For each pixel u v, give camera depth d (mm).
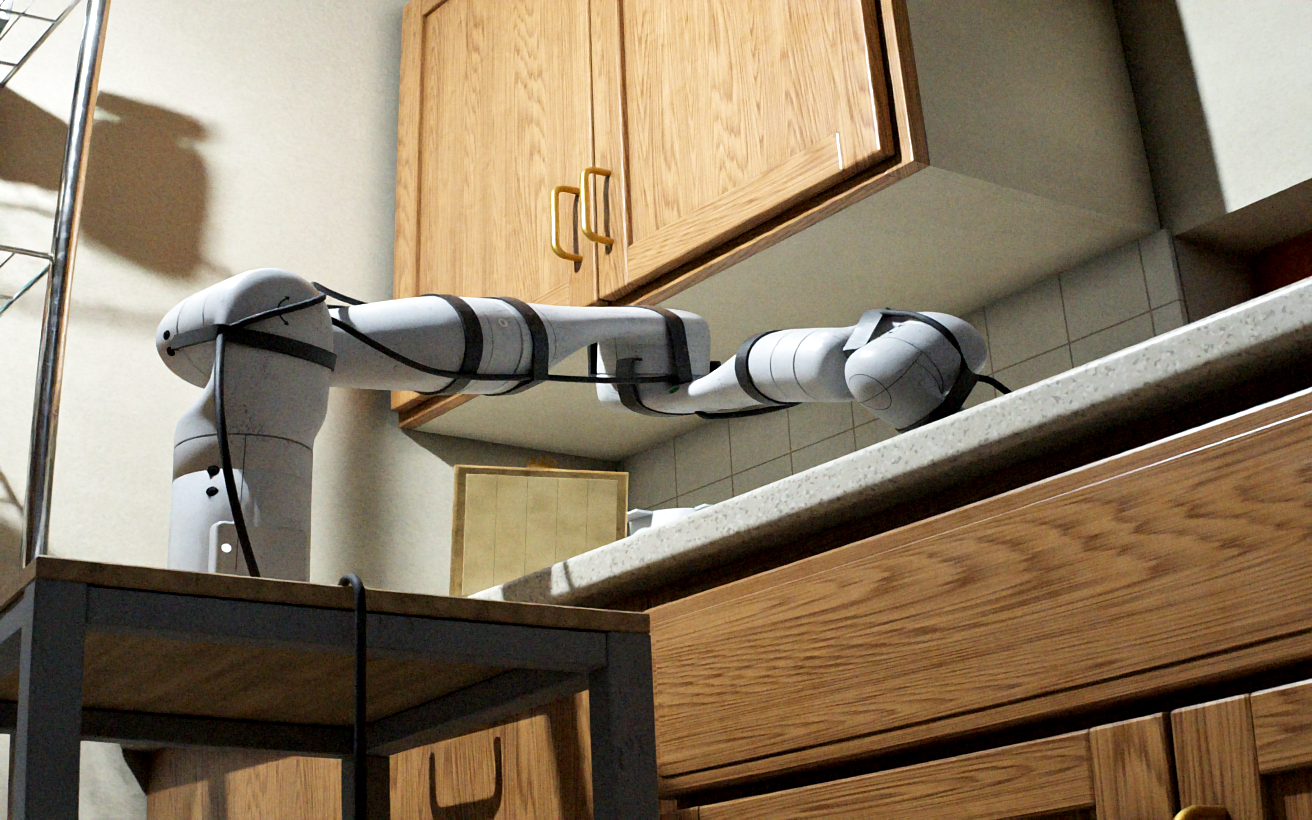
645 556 1389
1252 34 1915
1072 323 2023
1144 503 1053
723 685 1307
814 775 1246
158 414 2305
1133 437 1101
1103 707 1050
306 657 1281
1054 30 2000
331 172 2580
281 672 1328
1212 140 1931
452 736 1586
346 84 2652
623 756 1188
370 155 2626
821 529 1294
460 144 2495
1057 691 1072
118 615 1083
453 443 2514
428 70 2626
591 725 1216
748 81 2012
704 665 1328
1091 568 1072
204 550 1315
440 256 2463
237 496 1281
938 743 1144
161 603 1097
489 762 1533
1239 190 1888
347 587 1153
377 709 1467
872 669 1194
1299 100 1849
